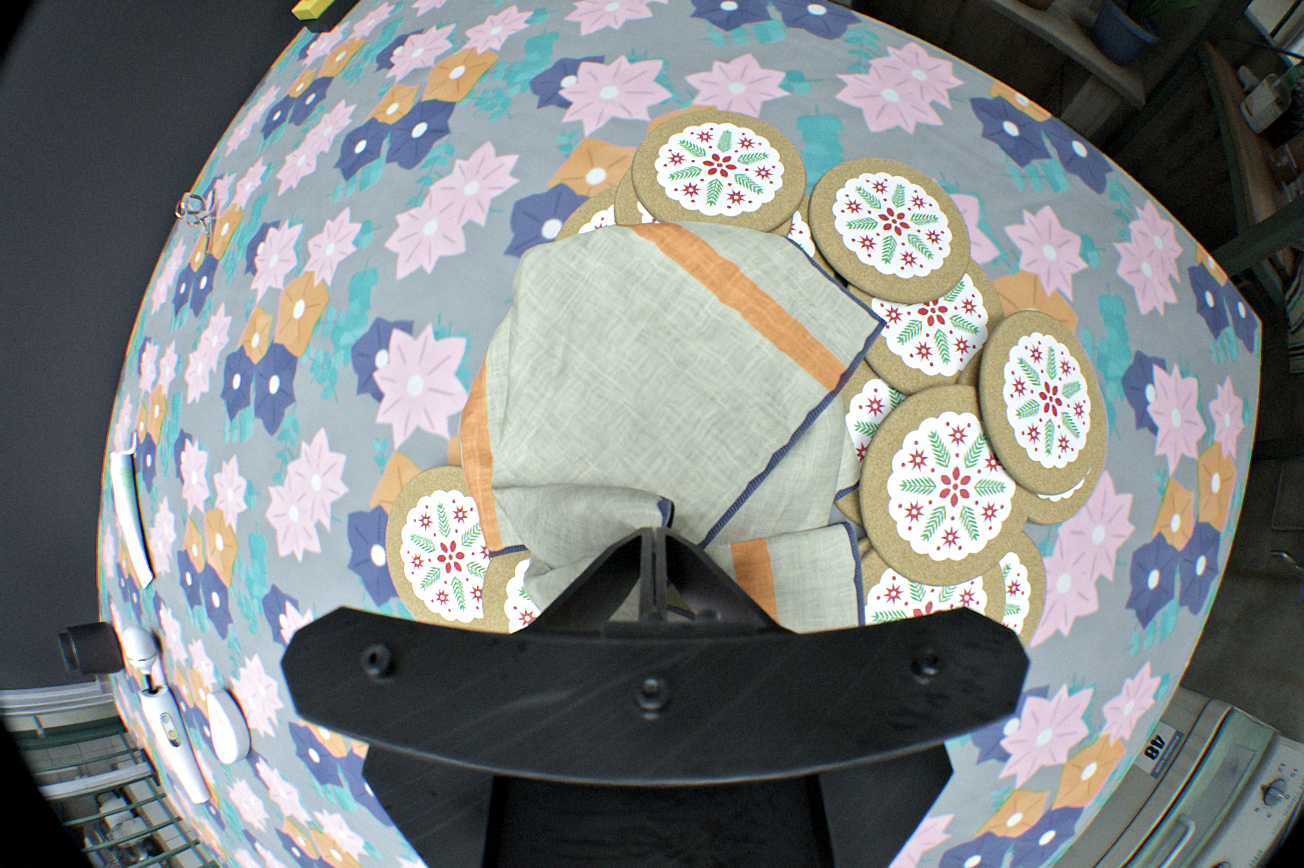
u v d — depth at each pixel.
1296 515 0.363
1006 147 0.254
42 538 0.191
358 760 0.233
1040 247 0.241
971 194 0.252
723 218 0.240
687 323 0.220
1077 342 0.210
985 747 0.194
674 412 0.225
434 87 0.320
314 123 0.343
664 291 0.218
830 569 0.212
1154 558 0.195
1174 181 0.812
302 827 0.223
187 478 0.296
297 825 0.223
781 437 0.212
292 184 0.329
